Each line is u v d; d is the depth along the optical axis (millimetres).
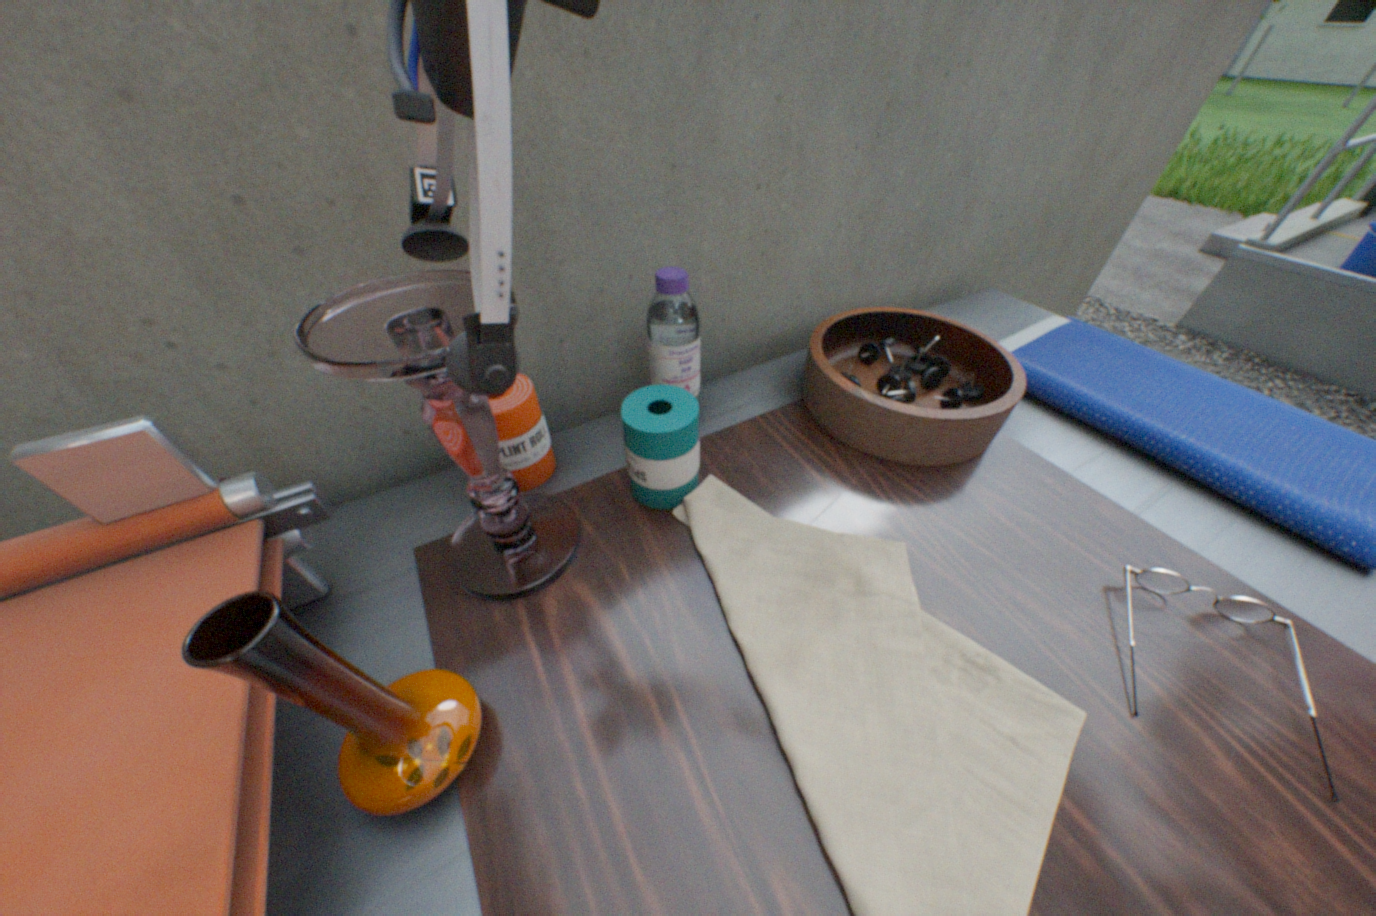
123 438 272
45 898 190
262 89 320
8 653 260
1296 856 292
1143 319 3347
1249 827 302
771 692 345
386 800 276
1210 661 379
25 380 345
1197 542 467
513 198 436
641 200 498
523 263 475
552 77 397
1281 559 453
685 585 423
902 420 500
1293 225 3083
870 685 360
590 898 274
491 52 170
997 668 366
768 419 597
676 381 536
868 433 532
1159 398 610
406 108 179
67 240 316
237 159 333
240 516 326
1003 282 998
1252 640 393
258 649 191
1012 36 619
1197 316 3182
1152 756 330
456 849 289
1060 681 366
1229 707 354
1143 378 643
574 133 430
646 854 288
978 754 328
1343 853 293
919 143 648
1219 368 2896
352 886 277
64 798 213
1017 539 465
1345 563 451
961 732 338
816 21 480
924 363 651
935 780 316
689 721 342
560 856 287
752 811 304
